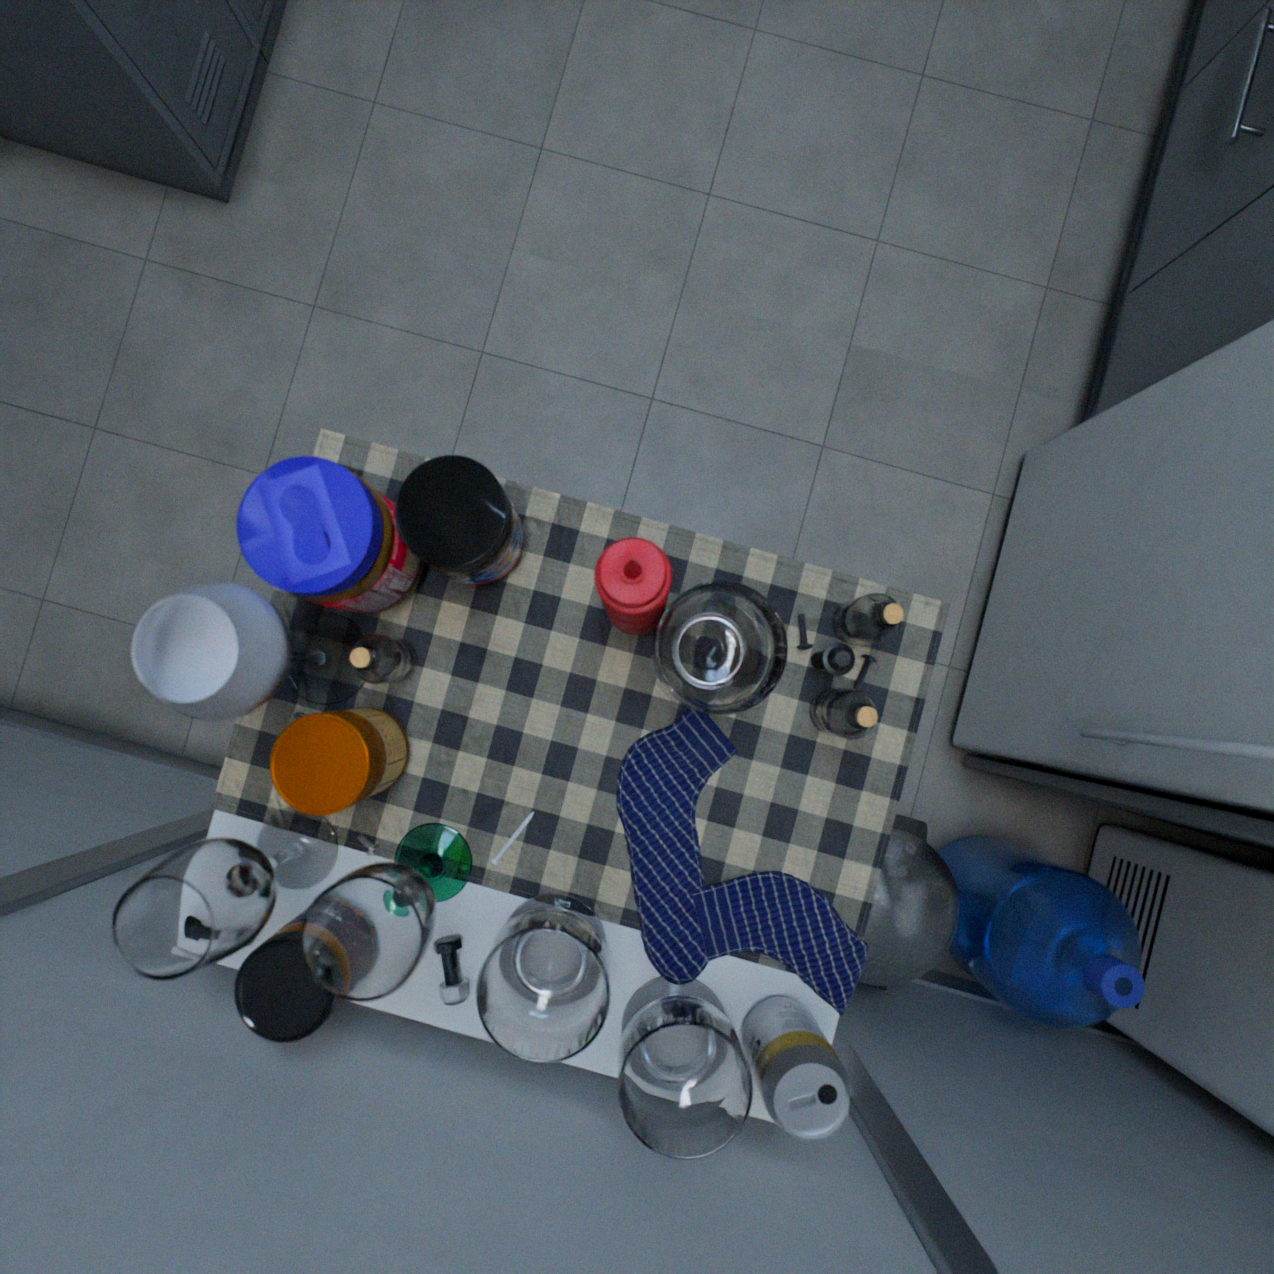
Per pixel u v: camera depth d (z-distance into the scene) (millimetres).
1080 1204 735
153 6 1151
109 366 1435
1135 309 1254
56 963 652
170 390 1434
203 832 1045
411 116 1455
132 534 1425
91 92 1211
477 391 1437
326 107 1454
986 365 1444
